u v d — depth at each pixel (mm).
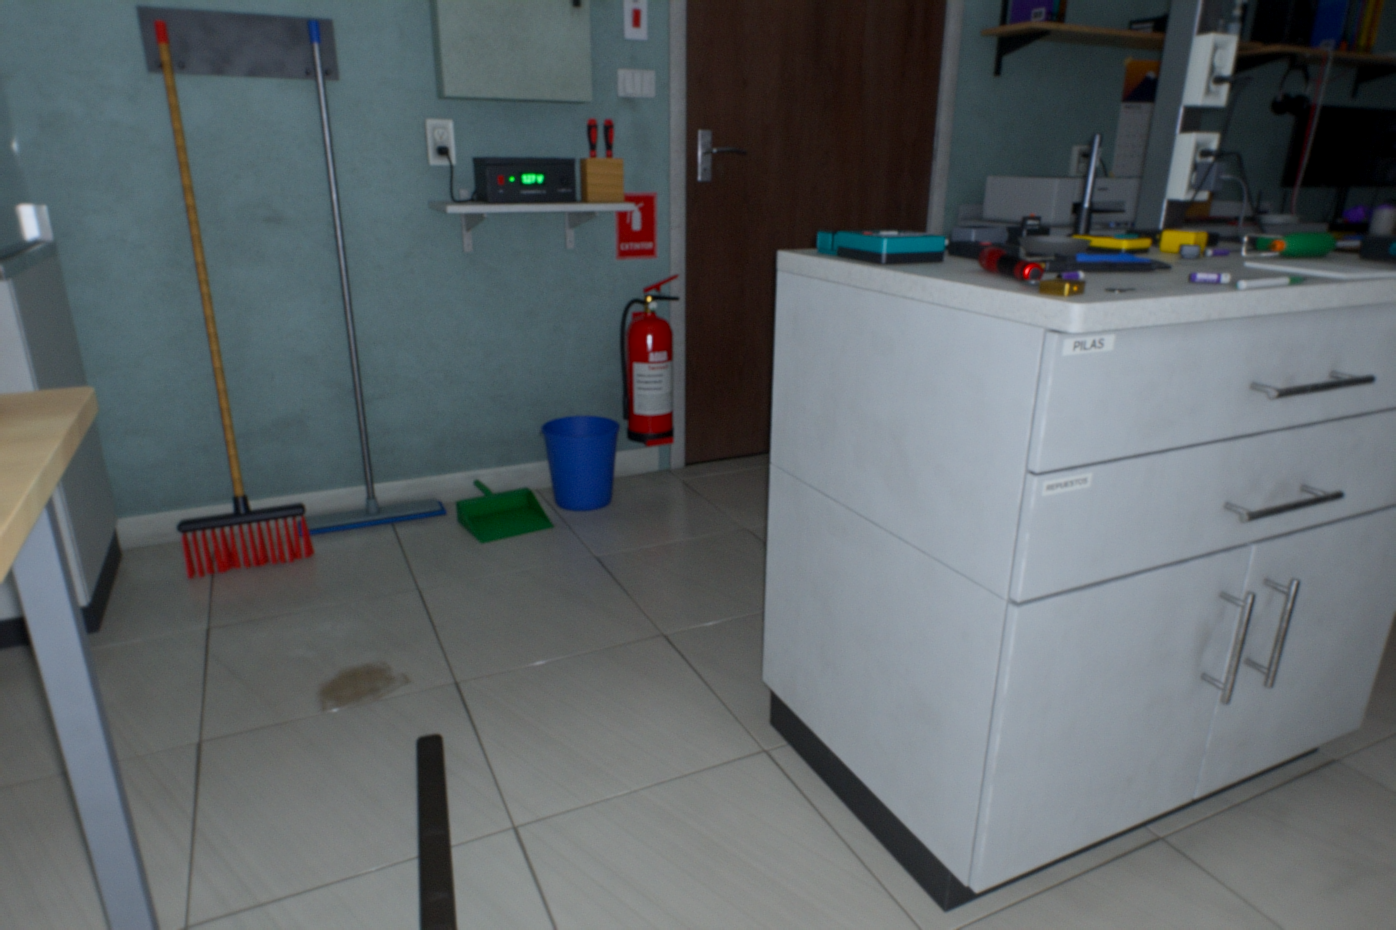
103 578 2078
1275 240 1415
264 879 1297
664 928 1221
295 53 2203
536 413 2766
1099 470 1026
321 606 2085
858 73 2896
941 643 1168
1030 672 1084
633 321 2708
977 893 1269
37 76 2007
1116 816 1271
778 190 2898
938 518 1138
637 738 1621
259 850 1351
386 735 1622
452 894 1172
